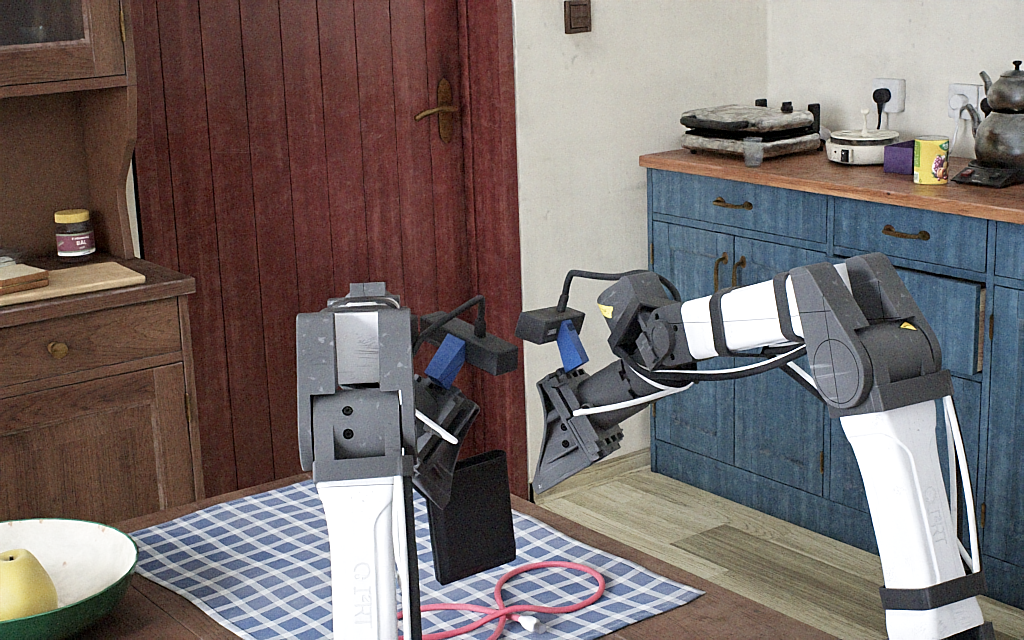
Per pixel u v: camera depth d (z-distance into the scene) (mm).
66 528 1791
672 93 4093
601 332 4083
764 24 4255
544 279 3935
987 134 3436
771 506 3880
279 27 3541
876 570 3538
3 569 1609
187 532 1928
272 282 3642
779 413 3796
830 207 3548
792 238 3660
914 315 1284
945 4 3785
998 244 3190
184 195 3469
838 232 3539
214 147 3493
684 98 4121
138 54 3179
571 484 4089
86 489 2829
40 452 2763
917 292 3346
